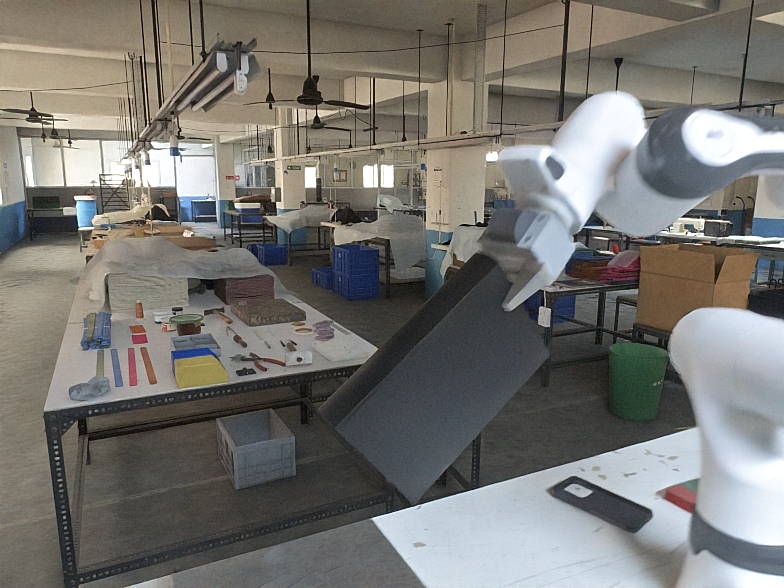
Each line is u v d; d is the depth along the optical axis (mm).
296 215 10115
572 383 4224
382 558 664
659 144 584
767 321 650
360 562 657
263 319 2804
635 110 684
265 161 12523
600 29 4680
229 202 13610
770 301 6574
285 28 5575
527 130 4688
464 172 6640
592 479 1060
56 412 1779
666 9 3791
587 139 658
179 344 2397
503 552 849
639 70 7737
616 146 663
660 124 592
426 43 6270
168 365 2196
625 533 897
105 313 2822
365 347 2451
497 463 3014
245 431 3100
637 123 687
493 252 665
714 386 673
